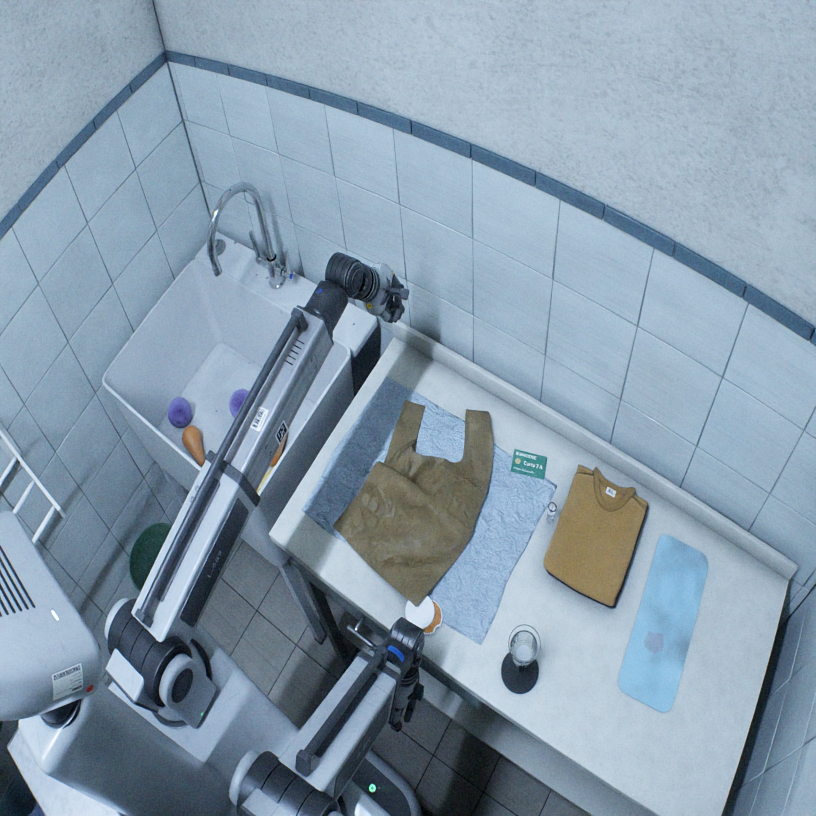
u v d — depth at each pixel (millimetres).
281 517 1559
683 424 1375
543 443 1612
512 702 1336
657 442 1466
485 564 1478
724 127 891
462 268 1498
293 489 1738
